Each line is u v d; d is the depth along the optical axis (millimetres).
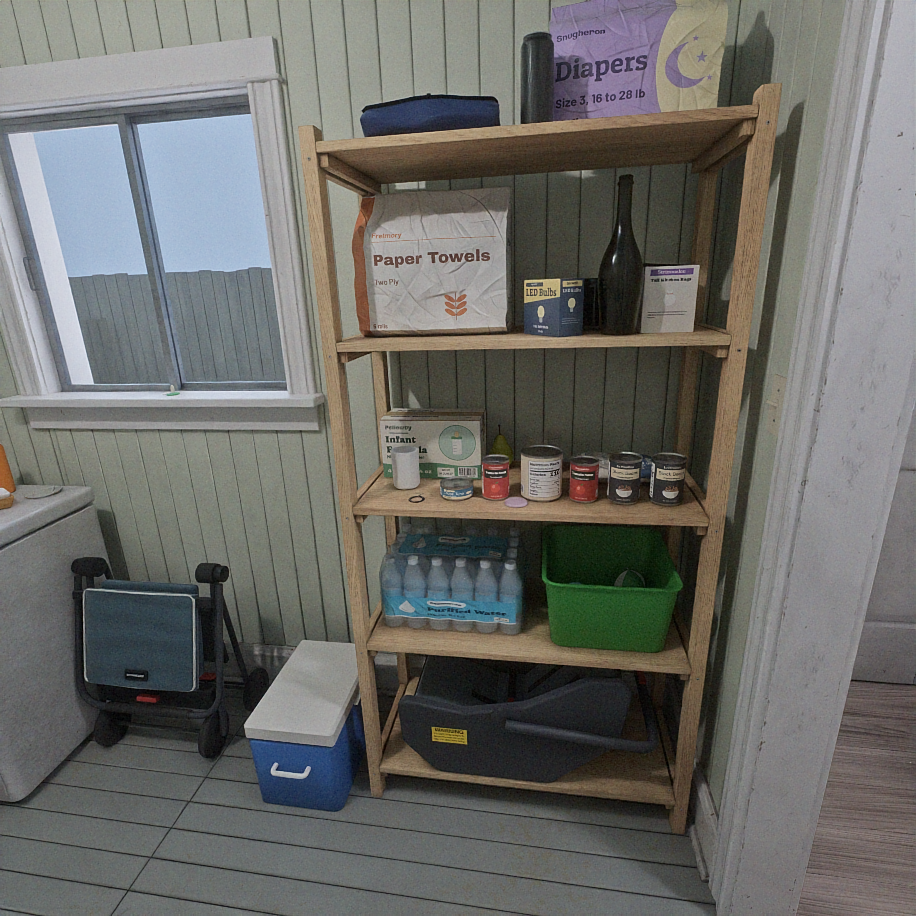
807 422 912
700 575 1274
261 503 1912
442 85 1422
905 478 1786
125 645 1722
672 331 1185
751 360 1206
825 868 1403
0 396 1947
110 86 1534
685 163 1390
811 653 1036
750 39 1247
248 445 1848
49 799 1679
